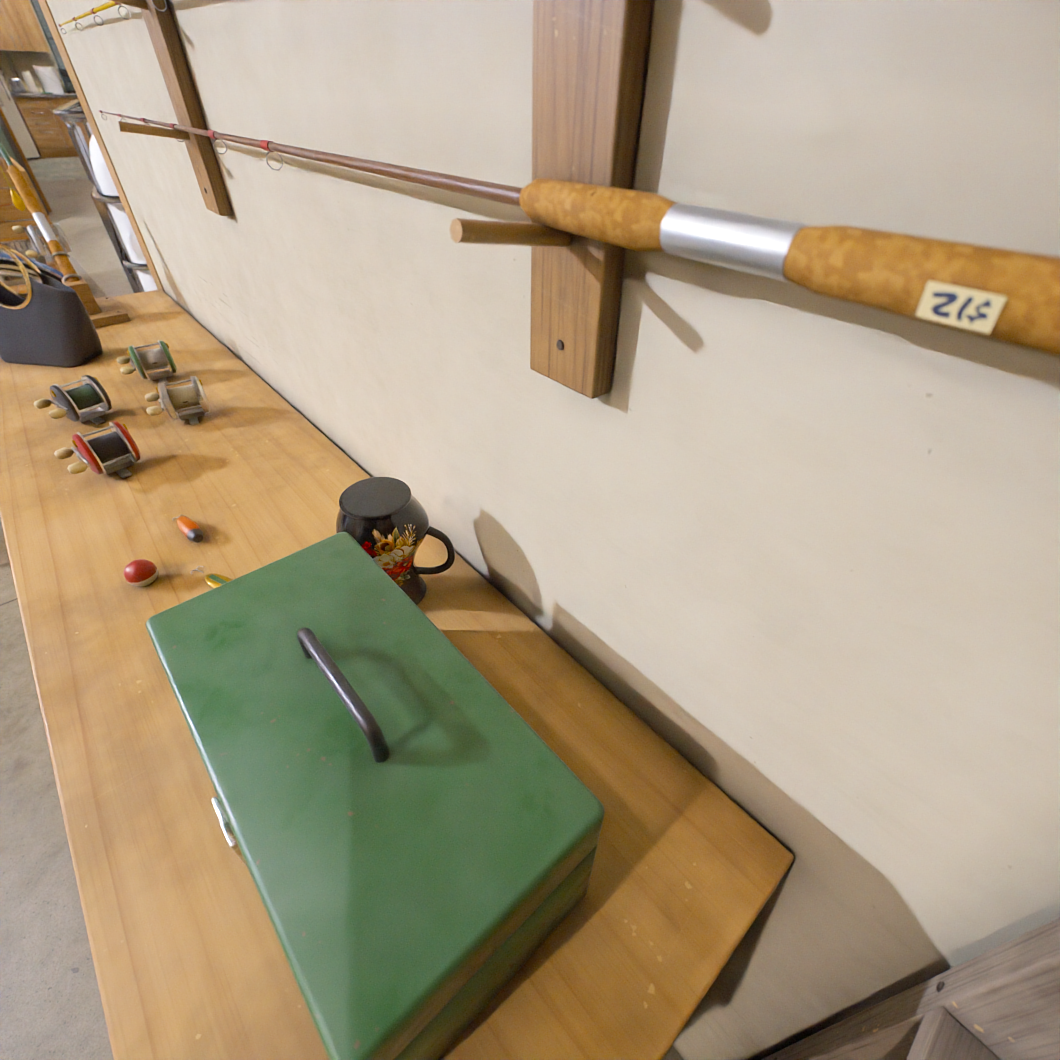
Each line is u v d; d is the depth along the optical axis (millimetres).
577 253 341
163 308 1448
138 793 478
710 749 491
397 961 273
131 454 841
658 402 369
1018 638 262
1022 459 232
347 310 685
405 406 674
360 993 263
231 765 348
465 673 406
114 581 674
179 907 414
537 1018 370
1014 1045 305
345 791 337
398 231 521
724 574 389
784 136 248
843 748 373
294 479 854
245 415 1009
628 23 261
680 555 415
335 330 741
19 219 3350
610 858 448
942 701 305
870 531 295
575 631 588
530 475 526
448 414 599
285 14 512
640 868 443
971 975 325
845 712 359
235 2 573
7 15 8758
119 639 606
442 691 394
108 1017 365
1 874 1117
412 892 296
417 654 418
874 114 221
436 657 417
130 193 1373
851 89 223
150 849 444
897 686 322
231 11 588
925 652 300
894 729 336
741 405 322
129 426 967
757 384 309
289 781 341
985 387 231
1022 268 174
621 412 399
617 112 283
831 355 272
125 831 454
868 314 252
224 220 902
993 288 178
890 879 391
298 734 365
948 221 218
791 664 377
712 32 252
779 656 382
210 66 688
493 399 519
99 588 665
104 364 1166
